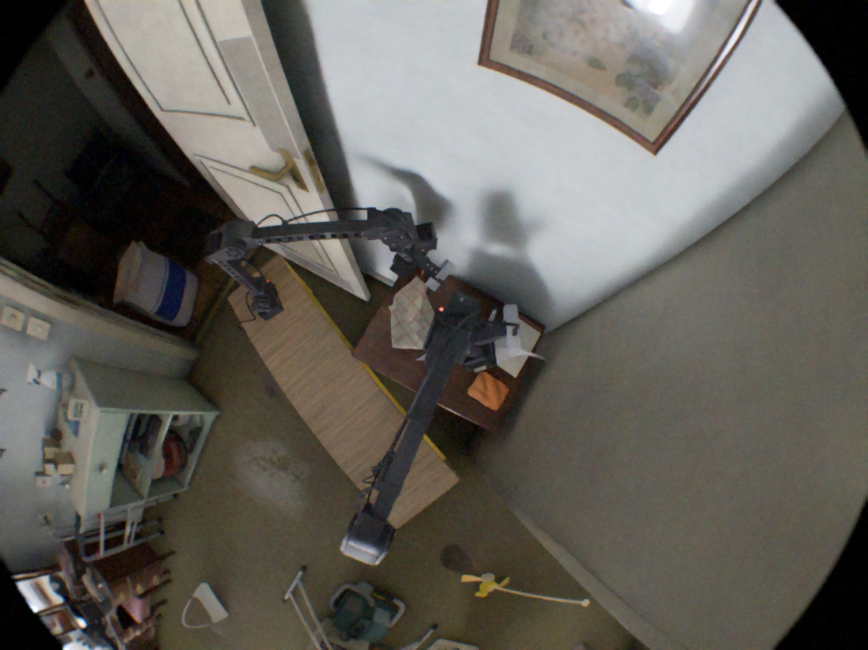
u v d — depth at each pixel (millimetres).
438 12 281
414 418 486
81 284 1608
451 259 1046
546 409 798
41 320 446
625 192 426
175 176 1826
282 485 1384
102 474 630
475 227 799
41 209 908
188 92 441
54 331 528
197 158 826
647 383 415
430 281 805
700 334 322
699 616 82
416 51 371
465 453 1451
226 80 377
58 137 733
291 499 1367
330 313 1620
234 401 1489
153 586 871
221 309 1624
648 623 132
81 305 669
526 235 712
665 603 135
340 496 1384
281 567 1249
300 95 576
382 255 1338
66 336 599
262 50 308
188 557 1195
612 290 696
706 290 334
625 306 614
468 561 1294
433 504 1383
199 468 1376
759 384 176
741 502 132
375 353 1048
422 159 646
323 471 1415
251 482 1379
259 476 1391
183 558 1187
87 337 721
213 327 1591
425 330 1062
